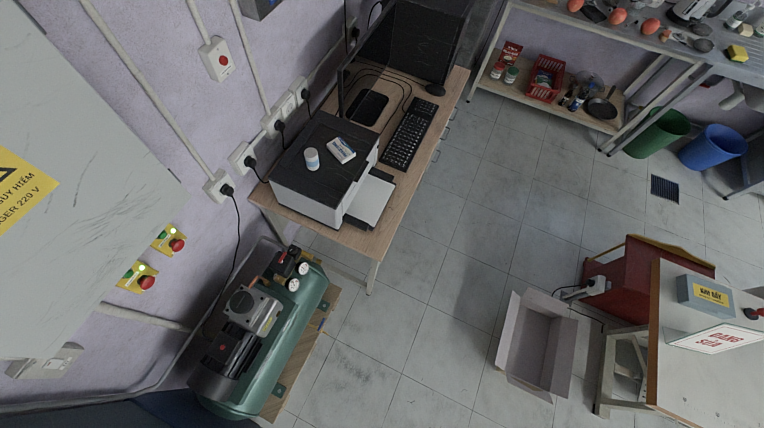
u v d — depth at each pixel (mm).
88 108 478
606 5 1884
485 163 2356
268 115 1155
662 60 2256
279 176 1079
